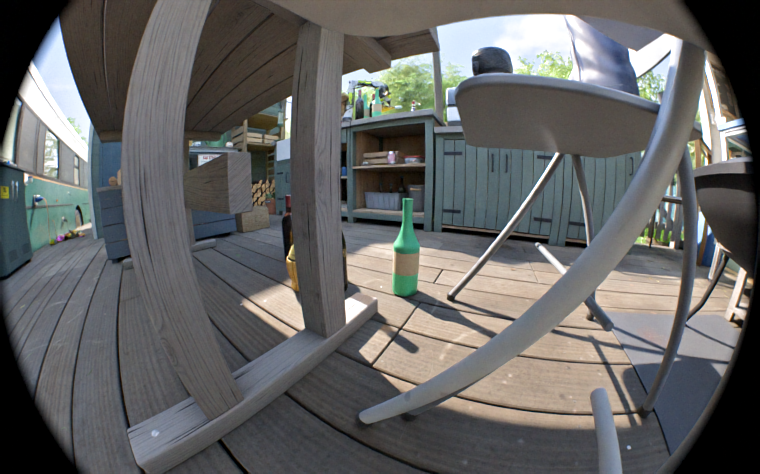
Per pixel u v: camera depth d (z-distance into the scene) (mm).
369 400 289
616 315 366
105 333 248
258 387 249
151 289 133
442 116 1940
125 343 259
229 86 543
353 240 1330
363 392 306
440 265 905
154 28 79
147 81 99
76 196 1774
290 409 256
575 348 321
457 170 1398
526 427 192
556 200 1094
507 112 228
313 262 360
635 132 142
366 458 186
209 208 313
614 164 819
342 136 1815
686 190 74
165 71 111
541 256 958
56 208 946
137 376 201
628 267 660
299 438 207
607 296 480
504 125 284
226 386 198
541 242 1235
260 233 1520
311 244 354
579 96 131
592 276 81
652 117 91
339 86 338
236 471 130
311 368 345
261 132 3053
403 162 1881
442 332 468
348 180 1871
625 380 178
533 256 967
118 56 165
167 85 118
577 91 127
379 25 99
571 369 270
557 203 1093
